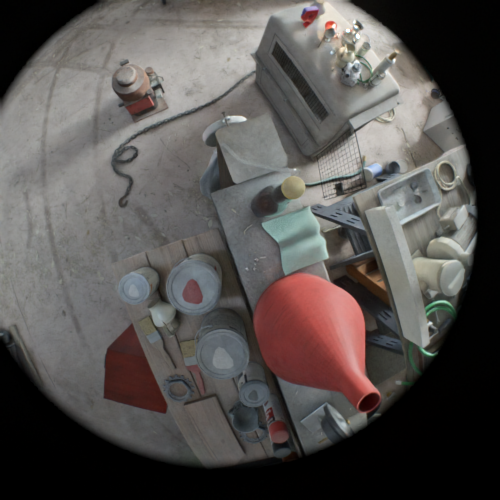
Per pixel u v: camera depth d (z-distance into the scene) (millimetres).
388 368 1583
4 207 1673
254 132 517
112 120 1702
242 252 507
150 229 1660
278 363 373
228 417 822
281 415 707
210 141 604
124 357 1220
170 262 854
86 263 1649
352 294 1424
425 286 737
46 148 1695
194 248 855
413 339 778
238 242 508
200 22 1743
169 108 1704
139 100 1477
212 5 1753
